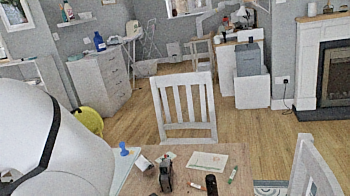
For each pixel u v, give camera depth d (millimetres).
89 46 3668
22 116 201
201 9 5314
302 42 2226
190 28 5363
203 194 770
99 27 3981
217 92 3487
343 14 1997
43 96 229
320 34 2173
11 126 196
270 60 2635
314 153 612
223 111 2898
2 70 2963
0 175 222
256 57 2561
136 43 5451
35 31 2942
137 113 3294
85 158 224
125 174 930
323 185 559
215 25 5222
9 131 195
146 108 3401
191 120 1579
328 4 2071
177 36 5503
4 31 3037
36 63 2775
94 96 3246
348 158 1819
